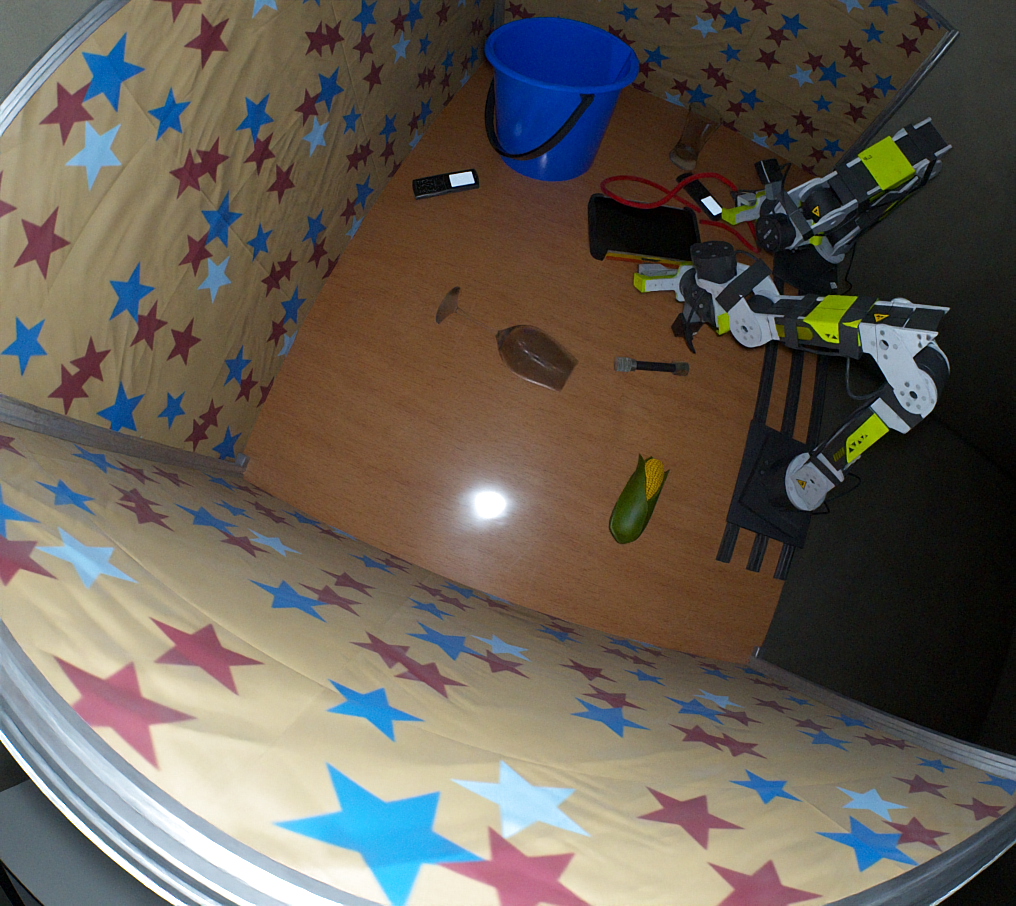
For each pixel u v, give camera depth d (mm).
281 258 590
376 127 660
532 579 657
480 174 822
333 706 170
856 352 366
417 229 785
